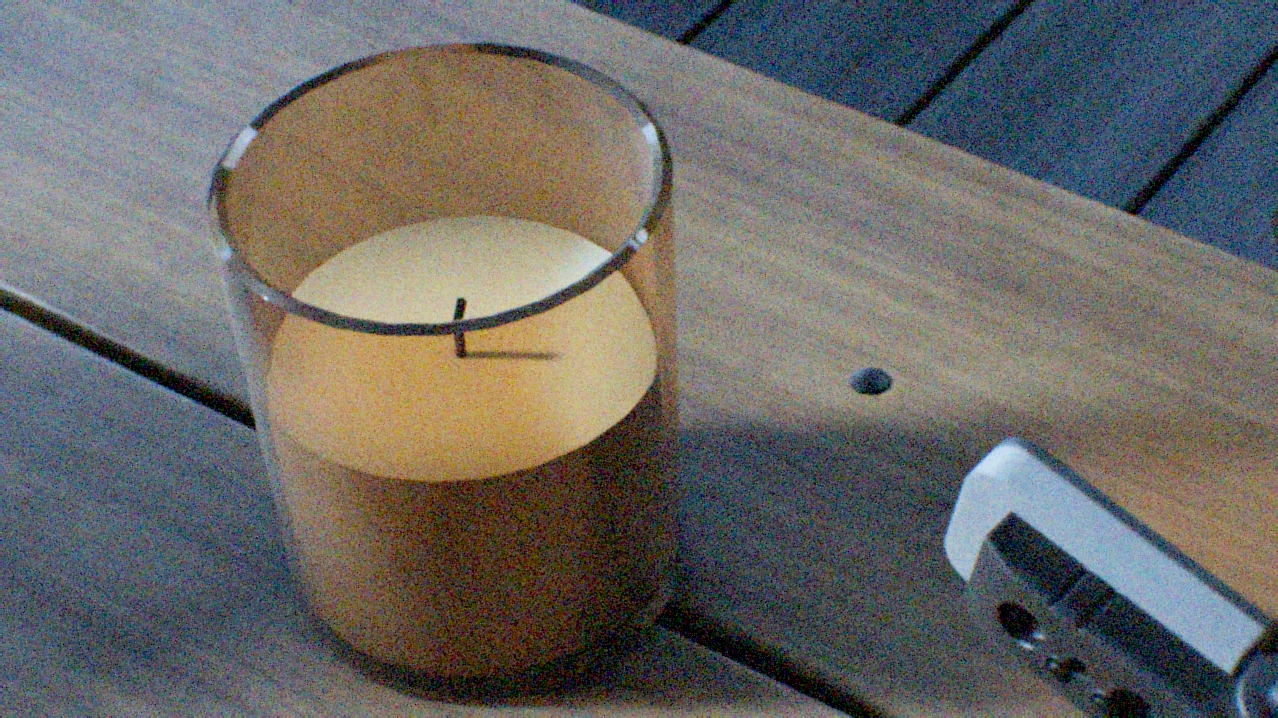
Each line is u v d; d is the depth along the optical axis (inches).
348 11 27.24
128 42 27.14
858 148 25.47
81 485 23.28
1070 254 24.39
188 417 23.72
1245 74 72.80
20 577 22.64
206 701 21.68
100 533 22.91
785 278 24.40
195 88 26.61
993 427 23.09
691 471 22.97
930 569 22.12
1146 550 14.44
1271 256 68.24
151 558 22.69
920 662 21.51
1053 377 23.42
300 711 21.56
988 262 24.38
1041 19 74.74
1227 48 73.52
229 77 26.68
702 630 21.97
